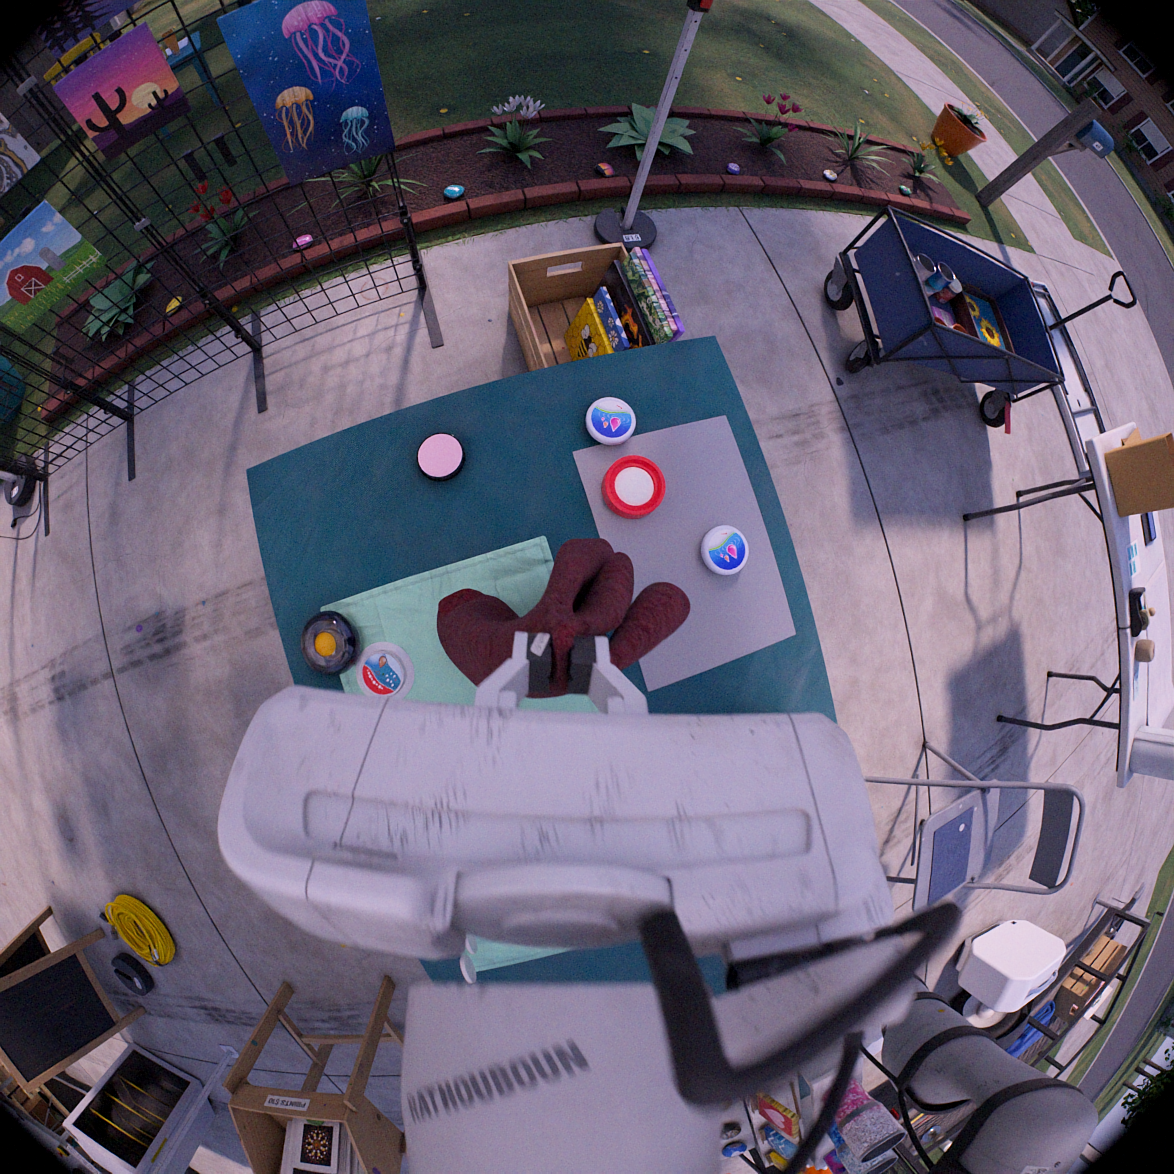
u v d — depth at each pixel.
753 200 1.592
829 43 1.868
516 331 1.442
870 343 1.376
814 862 0.113
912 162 1.744
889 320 1.277
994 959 1.273
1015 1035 1.024
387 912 0.089
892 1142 0.290
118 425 1.247
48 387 1.190
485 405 0.686
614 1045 0.063
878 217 1.151
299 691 0.146
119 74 0.225
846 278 1.418
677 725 0.153
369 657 0.635
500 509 0.681
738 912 0.103
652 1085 0.057
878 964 0.066
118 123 0.322
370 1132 0.657
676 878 0.111
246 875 0.088
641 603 0.326
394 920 0.091
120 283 1.179
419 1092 0.057
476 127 1.424
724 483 0.717
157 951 1.095
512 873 0.099
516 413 0.690
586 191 1.457
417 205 1.406
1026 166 1.335
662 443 0.710
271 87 0.466
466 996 0.072
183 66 0.925
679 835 0.124
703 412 0.721
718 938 0.104
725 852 0.120
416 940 0.102
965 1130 0.088
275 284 1.366
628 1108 0.052
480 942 0.641
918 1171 0.624
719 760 0.142
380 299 1.379
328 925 0.101
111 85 0.234
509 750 0.140
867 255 1.290
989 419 1.609
